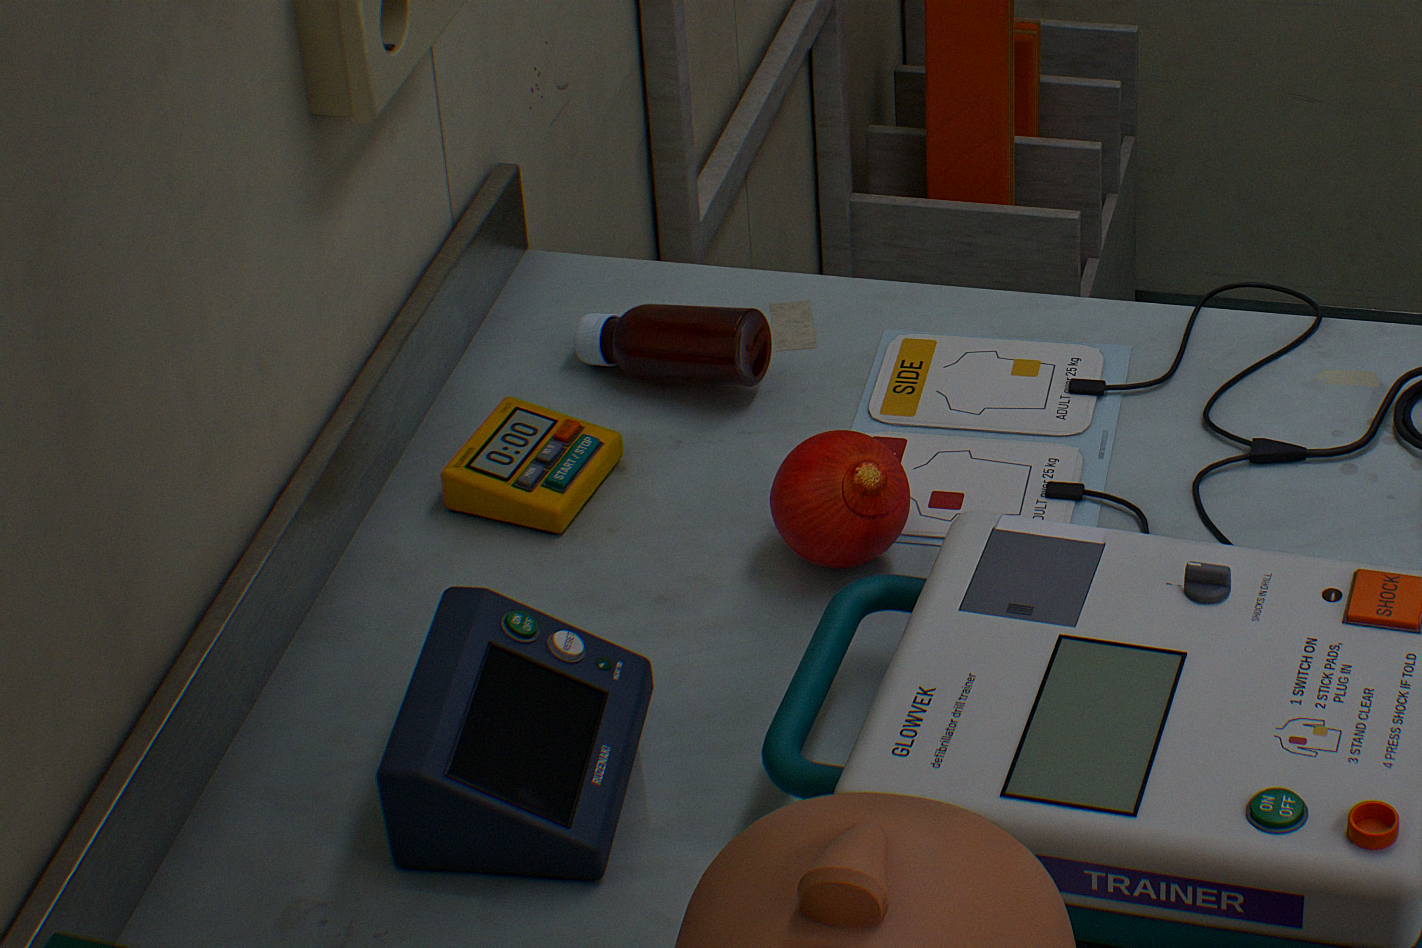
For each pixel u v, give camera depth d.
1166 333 1.668
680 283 1.715
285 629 1.409
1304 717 1.264
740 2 2.273
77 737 1.221
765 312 1.687
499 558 1.481
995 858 1.016
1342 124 2.977
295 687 1.389
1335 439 1.577
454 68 1.642
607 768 1.304
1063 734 1.255
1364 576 1.342
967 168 2.637
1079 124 2.813
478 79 1.684
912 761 1.240
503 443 1.525
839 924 0.964
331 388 1.494
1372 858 1.187
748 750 1.354
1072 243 2.585
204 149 1.314
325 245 1.471
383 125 1.539
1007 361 1.637
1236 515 1.517
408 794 1.249
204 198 1.318
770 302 1.697
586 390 1.616
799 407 1.603
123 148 1.229
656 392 1.615
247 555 1.382
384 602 1.448
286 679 1.394
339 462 1.466
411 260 1.598
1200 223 3.065
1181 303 3.119
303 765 1.339
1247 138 3.003
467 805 1.250
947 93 2.604
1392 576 1.342
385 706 1.378
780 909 0.975
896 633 1.431
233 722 1.350
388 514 1.513
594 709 1.331
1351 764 1.237
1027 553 1.366
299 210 1.433
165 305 1.285
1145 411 1.600
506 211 1.701
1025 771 1.234
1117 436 1.579
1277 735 1.254
